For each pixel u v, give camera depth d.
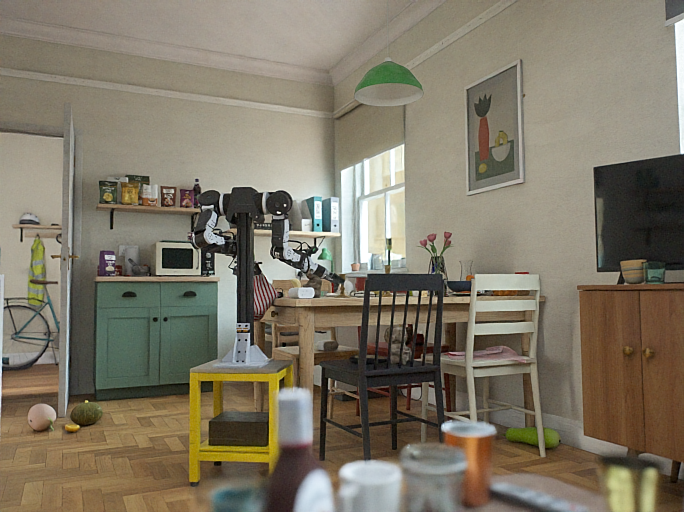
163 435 3.185
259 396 3.102
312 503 0.692
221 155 5.076
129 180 4.664
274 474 0.691
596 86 2.816
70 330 4.528
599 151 2.793
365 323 2.363
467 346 2.631
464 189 3.734
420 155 4.205
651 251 2.199
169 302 4.403
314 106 5.487
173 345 4.406
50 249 6.550
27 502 2.183
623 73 2.680
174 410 3.851
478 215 3.603
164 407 3.954
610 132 2.739
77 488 2.334
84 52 4.643
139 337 4.304
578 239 2.898
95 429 3.336
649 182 2.213
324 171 5.494
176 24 4.487
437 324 2.531
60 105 4.546
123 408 3.931
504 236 3.386
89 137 4.624
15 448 2.943
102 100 4.681
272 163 5.275
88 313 4.549
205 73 5.056
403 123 4.371
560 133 3.016
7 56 4.407
